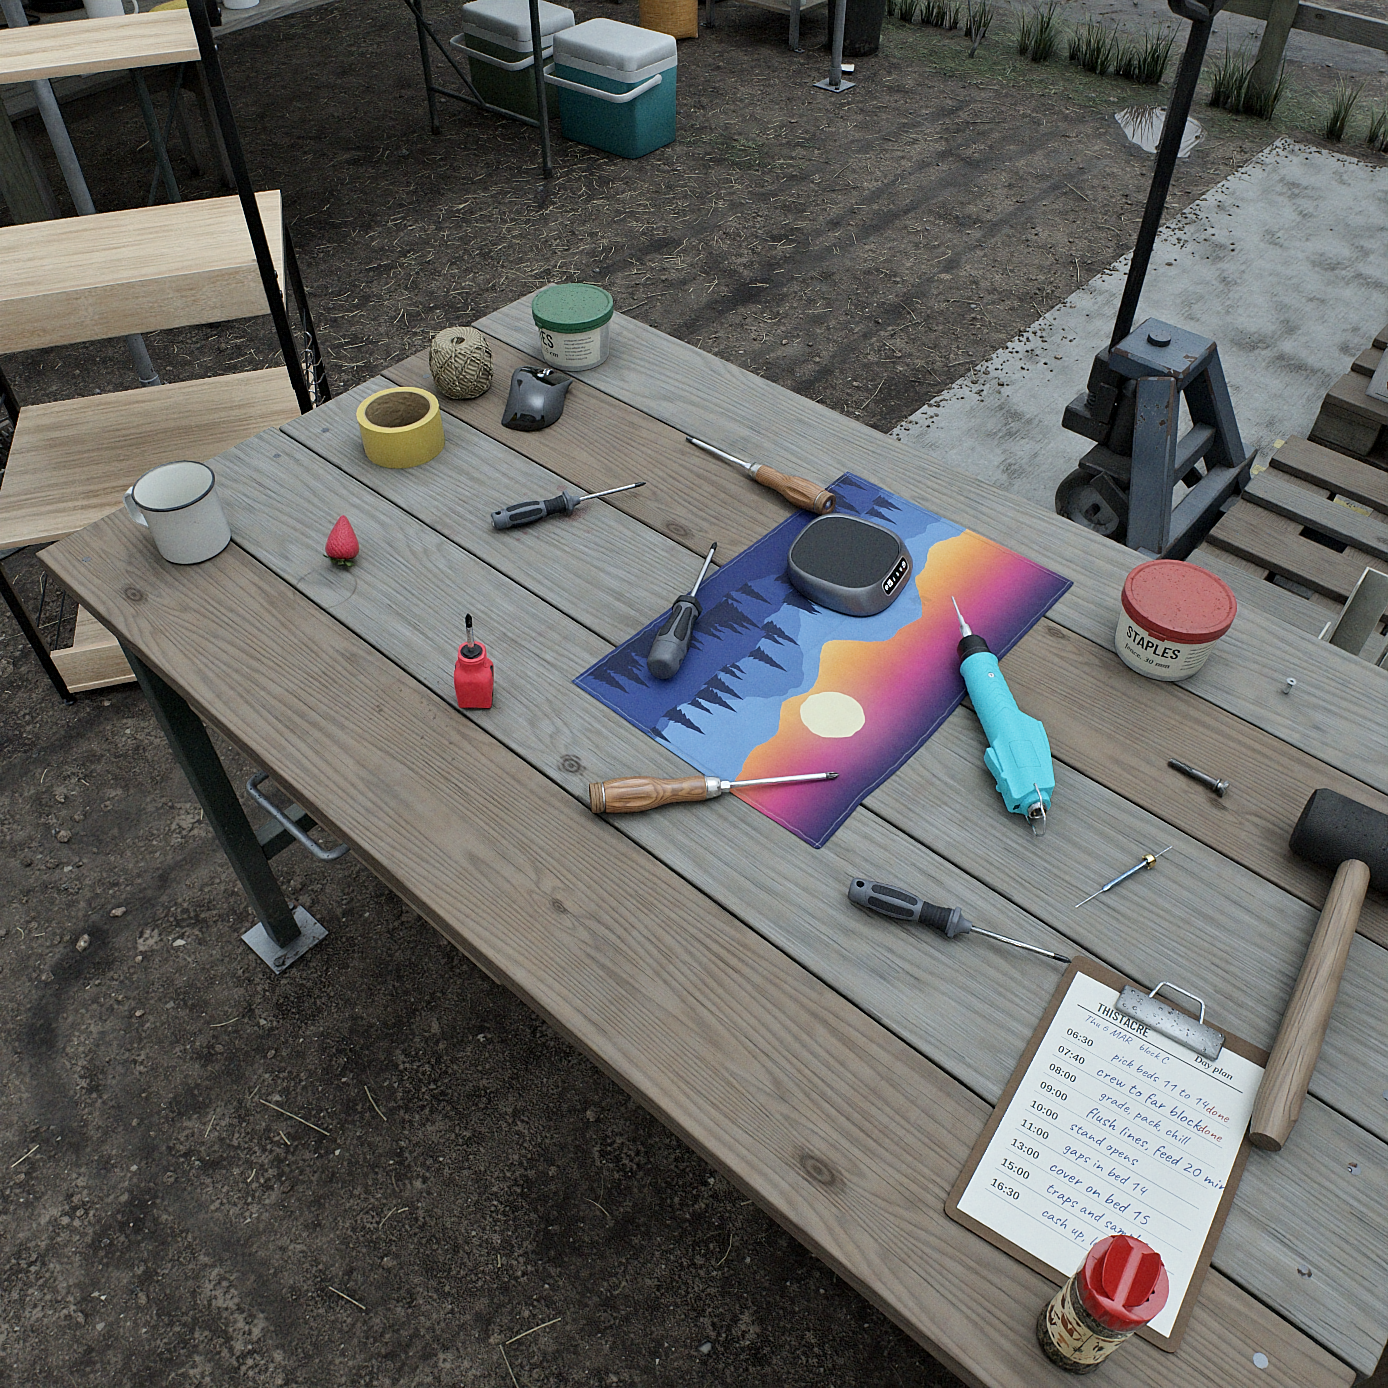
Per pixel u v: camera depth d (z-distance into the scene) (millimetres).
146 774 2063
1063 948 910
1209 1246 750
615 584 1208
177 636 1158
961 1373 717
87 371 3000
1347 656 1132
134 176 3862
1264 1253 749
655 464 1353
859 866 965
